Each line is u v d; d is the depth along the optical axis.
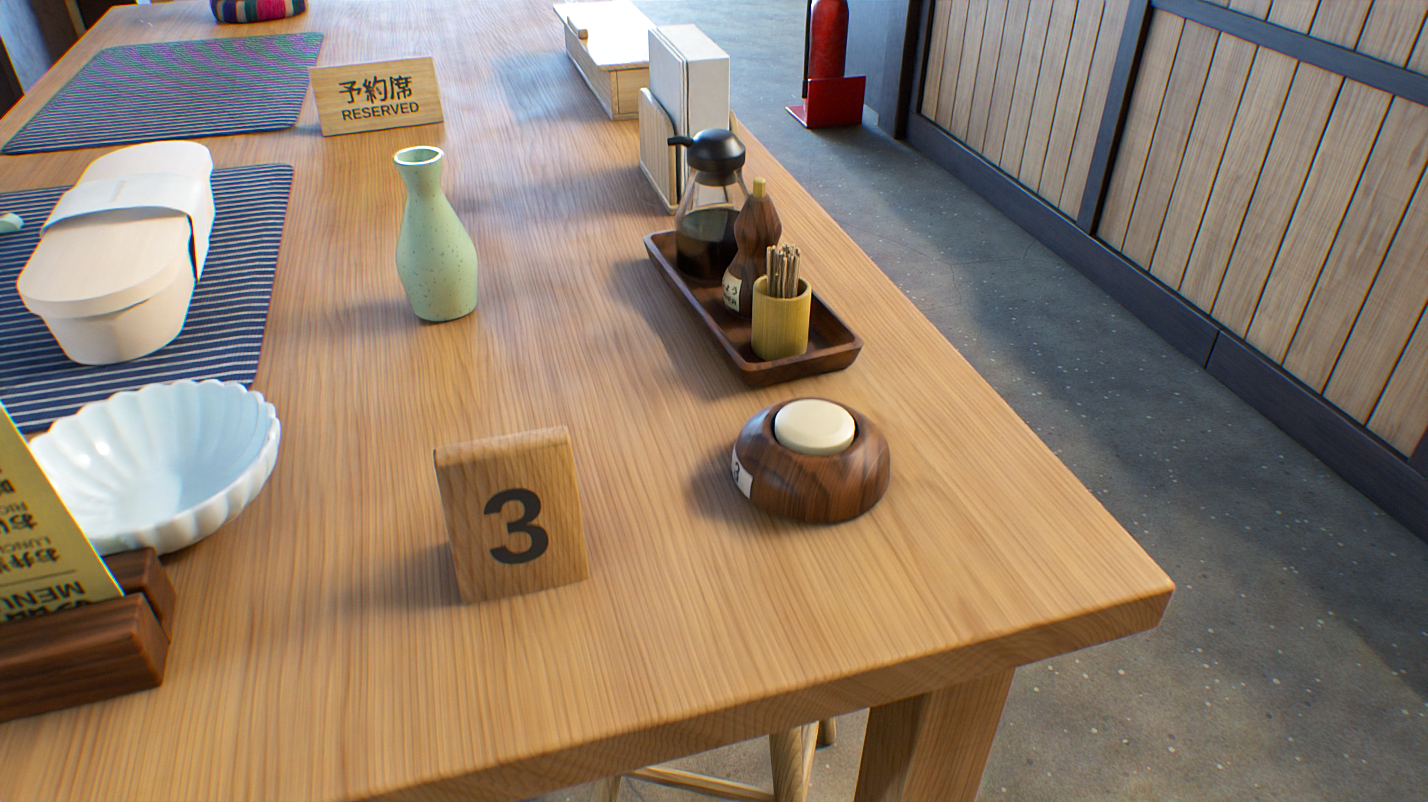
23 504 0.340
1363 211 1.513
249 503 0.482
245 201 0.786
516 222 0.763
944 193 2.622
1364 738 1.190
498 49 1.185
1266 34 1.622
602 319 0.638
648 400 0.561
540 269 0.696
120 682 0.379
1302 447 1.692
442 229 0.600
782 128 3.041
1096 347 1.965
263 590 0.433
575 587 0.438
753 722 0.399
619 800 1.116
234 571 0.442
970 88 2.586
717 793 0.924
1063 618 0.427
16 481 0.333
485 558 0.422
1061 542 0.465
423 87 0.942
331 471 0.504
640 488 0.496
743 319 0.628
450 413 0.548
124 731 0.370
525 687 0.391
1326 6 1.511
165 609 0.408
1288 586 1.410
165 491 0.474
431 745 0.368
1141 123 1.973
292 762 0.360
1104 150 2.077
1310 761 1.163
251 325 0.623
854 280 0.687
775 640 0.413
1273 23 1.616
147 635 0.381
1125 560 0.455
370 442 0.525
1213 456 1.668
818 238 0.744
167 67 1.109
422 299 0.618
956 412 0.554
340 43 1.206
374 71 0.922
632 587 0.438
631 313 0.645
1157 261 1.998
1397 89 1.411
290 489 0.491
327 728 0.373
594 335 0.621
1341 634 1.333
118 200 0.630
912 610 0.428
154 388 0.493
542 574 0.433
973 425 0.544
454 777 0.360
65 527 0.353
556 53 1.171
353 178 0.836
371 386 0.570
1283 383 1.710
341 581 0.438
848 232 2.407
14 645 0.362
